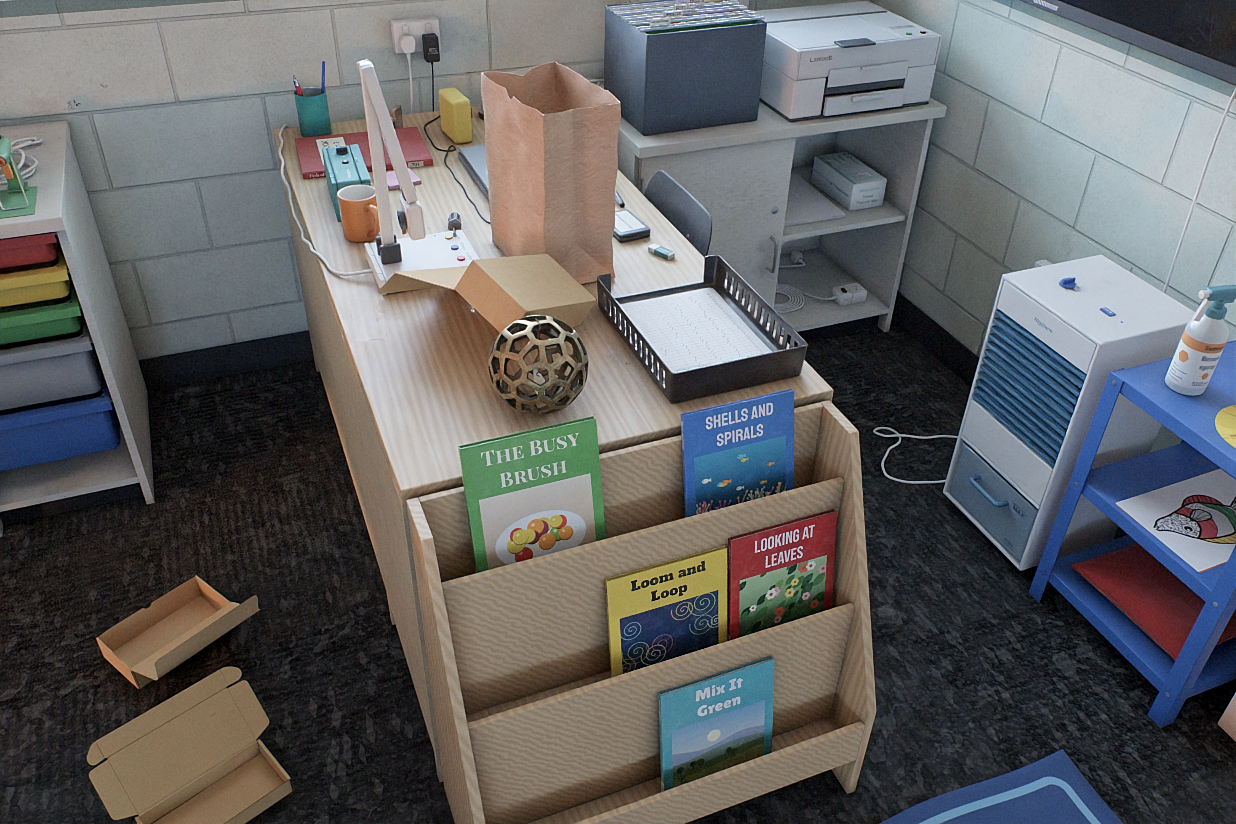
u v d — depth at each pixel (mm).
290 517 2510
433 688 1709
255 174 2702
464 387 1715
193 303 2834
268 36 2527
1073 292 2182
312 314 2628
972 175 2866
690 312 1919
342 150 2259
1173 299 2170
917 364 3141
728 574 1700
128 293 2749
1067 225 2579
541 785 1696
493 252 2103
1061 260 2623
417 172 2413
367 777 1939
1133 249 2406
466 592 1508
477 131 2629
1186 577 1946
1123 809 1931
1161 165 2287
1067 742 2048
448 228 2110
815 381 1760
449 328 1863
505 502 1538
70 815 1859
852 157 3181
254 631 2218
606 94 1859
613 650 1664
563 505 1578
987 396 2377
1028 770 1982
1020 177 2696
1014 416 2316
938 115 2827
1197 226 2234
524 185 1909
